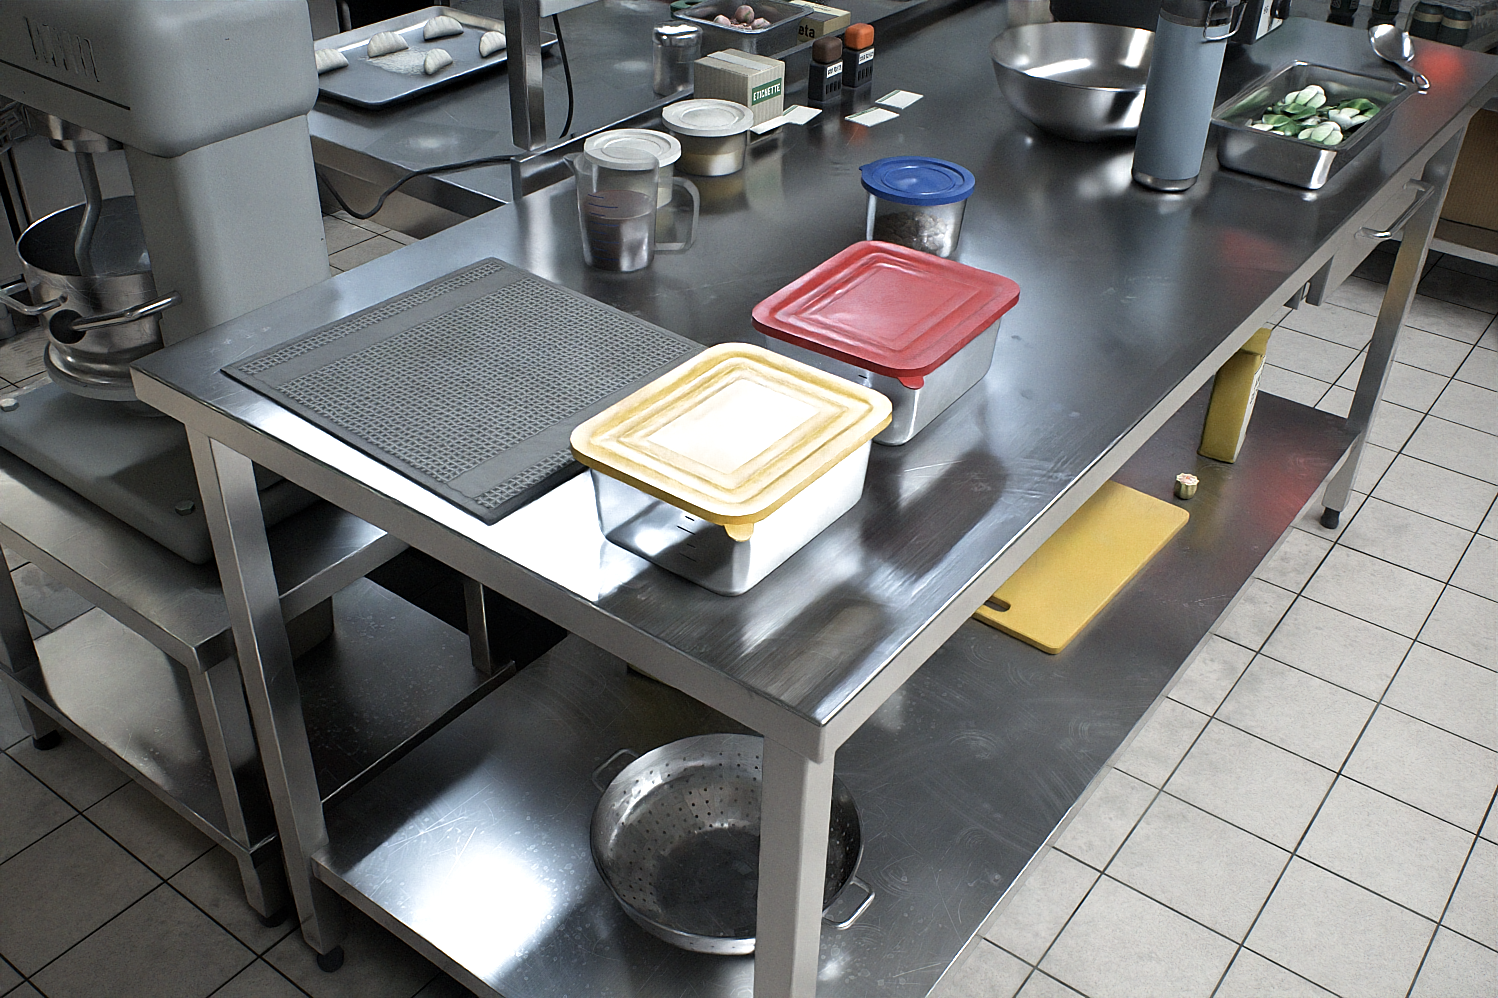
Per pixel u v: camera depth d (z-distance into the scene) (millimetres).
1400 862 2017
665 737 1872
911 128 1888
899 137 1859
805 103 1959
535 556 1090
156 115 1404
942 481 1190
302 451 1203
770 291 1476
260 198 1531
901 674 1027
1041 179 1752
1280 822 2074
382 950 1848
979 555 1106
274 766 1609
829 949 1600
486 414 1254
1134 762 2168
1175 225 1645
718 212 1642
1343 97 1940
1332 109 1923
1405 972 1862
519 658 2328
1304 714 2266
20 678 2021
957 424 1267
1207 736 2218
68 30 1409
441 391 1284
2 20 1477
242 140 1487
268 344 1355
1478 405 3095
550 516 1134
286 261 1589
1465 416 3055
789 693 969
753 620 1033
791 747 976
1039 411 1289
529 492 1155
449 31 2252
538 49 1653
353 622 2142
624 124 1803
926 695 1952
